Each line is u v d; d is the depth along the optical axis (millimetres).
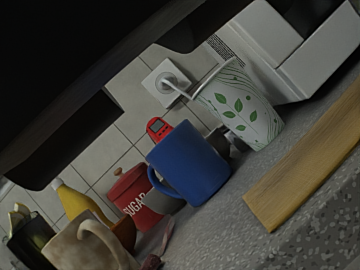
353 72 331
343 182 159
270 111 416
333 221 158
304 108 406
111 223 707
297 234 160
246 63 472
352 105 242
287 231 168
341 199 157
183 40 56
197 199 424
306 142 271
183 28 53
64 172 803
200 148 426
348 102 257
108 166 792
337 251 158
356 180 156
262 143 415
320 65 343
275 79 403
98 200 797
